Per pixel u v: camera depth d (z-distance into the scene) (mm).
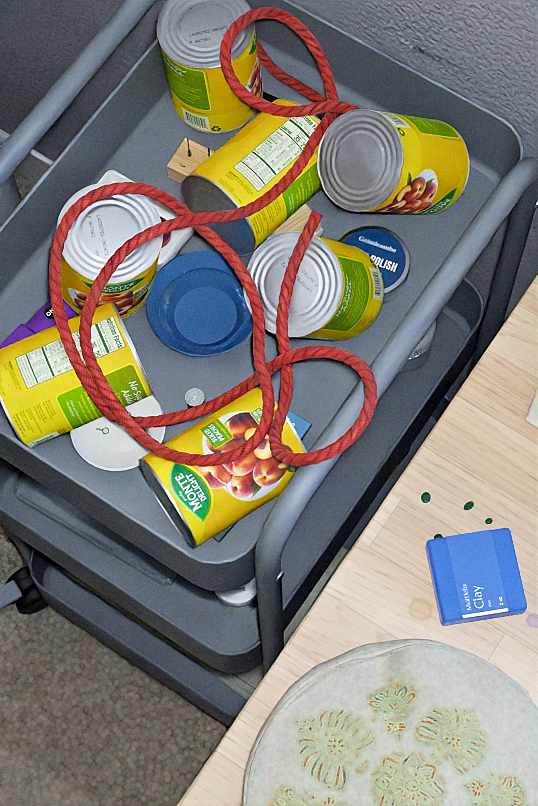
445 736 897
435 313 1109
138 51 1577
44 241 1267
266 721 935
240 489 1116
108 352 1131
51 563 1744
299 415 1211
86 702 1788
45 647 1812
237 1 1226
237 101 1265
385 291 1225
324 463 1065
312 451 1070
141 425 1158
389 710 911
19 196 1733
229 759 1010
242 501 1122
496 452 1086
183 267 1235
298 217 1251
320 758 907
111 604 1725
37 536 1398
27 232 1233
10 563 1851
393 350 1094
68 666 1804
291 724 922
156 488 1146
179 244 1249
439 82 1300
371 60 1261
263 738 924
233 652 1348
